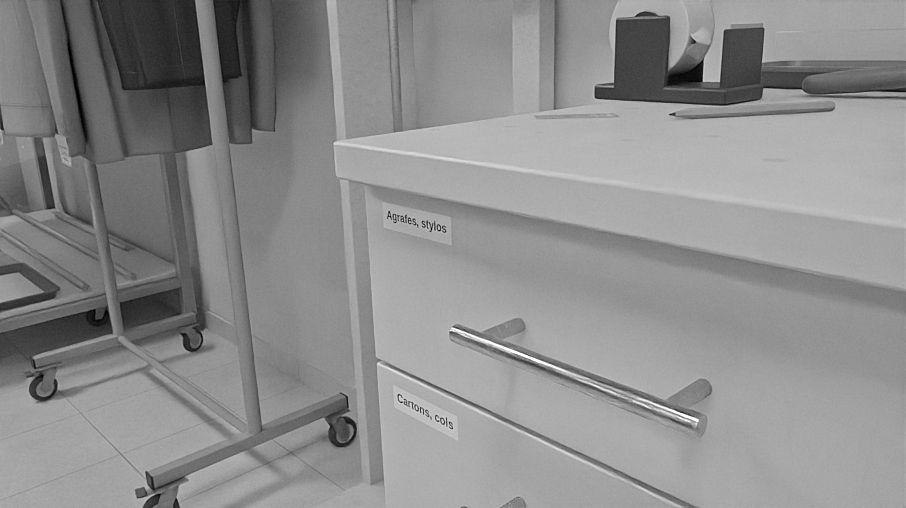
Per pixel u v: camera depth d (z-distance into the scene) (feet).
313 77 5.995
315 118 6.102
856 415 1.098
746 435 1.238
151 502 5.051
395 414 2.000
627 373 1.393
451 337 1.523
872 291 1.044
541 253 1.487
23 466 5.954
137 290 8.034
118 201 10.003
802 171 1.249
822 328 1.107
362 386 5.151
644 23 2.401
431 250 1.738
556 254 1.458
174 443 6.220
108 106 4.972
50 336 8.593
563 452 1.565
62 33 4.646
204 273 8.429
